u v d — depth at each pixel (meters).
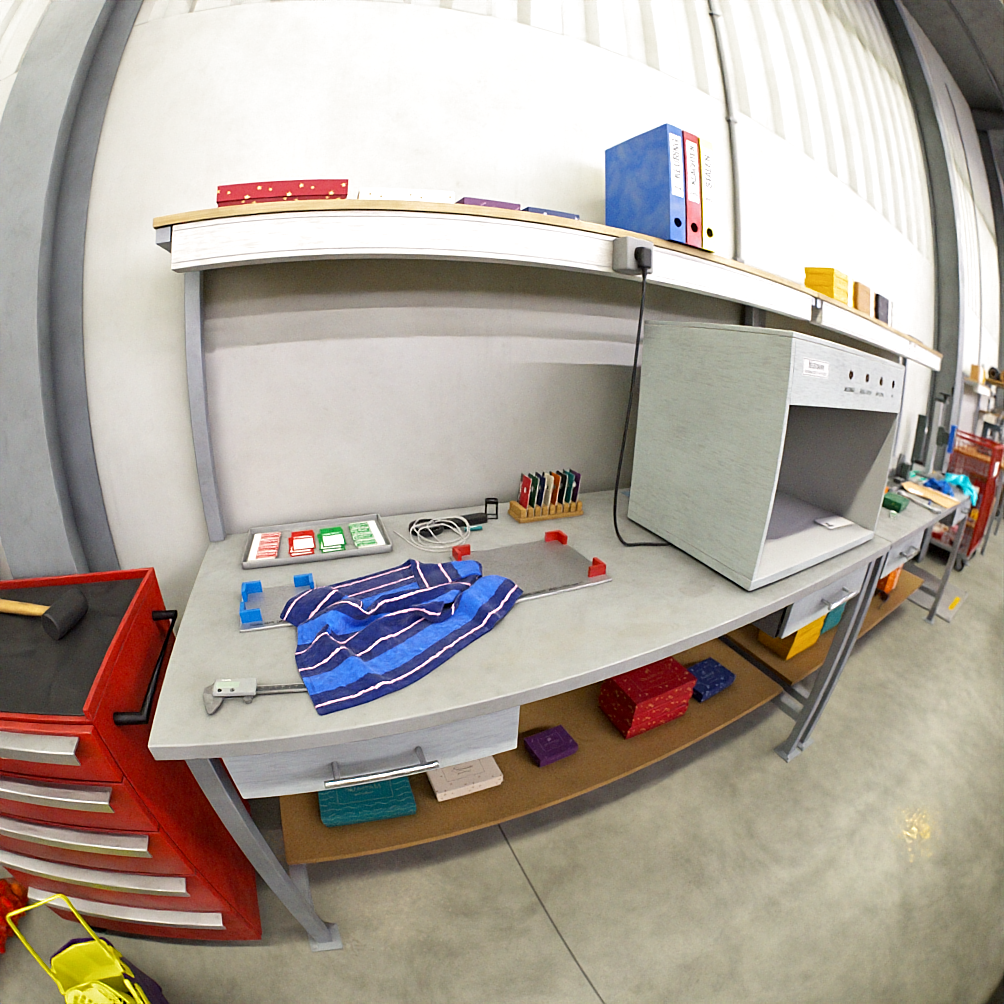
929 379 2.479
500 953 0.807
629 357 1.397
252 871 0.839
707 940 0.766
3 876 0.470
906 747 1.227
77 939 0.365
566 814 1.269
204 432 0.959
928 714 1.349
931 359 1.770
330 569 0.950
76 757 0.375
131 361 0.887
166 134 0.716
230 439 1.051
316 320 1.043
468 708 0.604
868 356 0.821
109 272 0.789
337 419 1.141
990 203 2.972
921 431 2.338
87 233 0.723
